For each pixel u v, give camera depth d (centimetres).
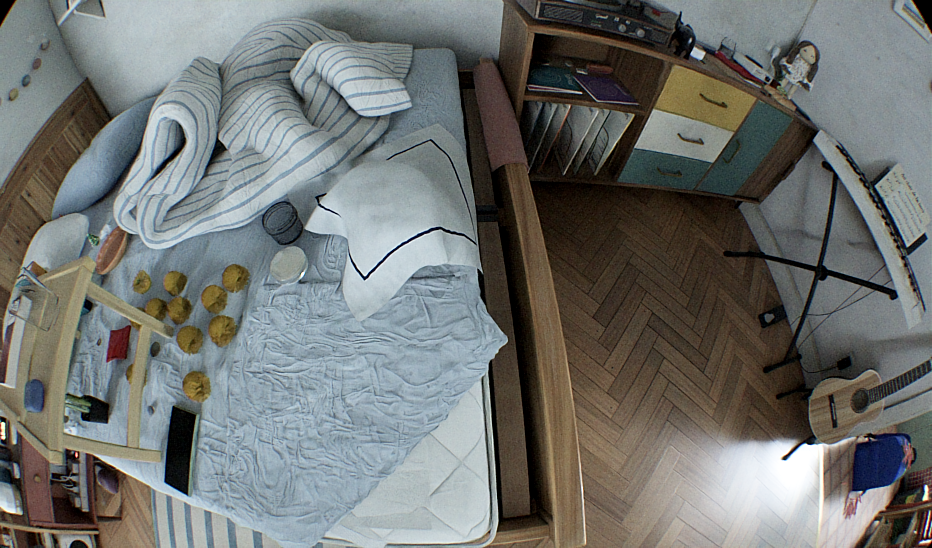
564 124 108.9
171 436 33.1
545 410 46.7
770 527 60.6
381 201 43.5
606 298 108.1
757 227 124.6
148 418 34.5
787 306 105.5
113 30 40.5
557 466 42.4
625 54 84.5
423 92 74.4
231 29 71.7
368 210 43.0
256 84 49.7
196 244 51.5
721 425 84.8
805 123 66.0
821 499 58.3
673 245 120.8
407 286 47.8
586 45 94.2
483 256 73.0
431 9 83.7
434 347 43.1
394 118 68.7
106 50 45.8
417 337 43.7
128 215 44.3
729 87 65.9
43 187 42.4
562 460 42.8
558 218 124.3
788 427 80.3
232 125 47.3
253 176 47.6
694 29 78.3
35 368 13.8
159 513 60.3
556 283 110.4
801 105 74.6
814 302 87.9
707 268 116.0
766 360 95.5
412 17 86.0
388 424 38.2
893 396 33.0
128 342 39.8
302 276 48.0
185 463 31.5
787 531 56.8
